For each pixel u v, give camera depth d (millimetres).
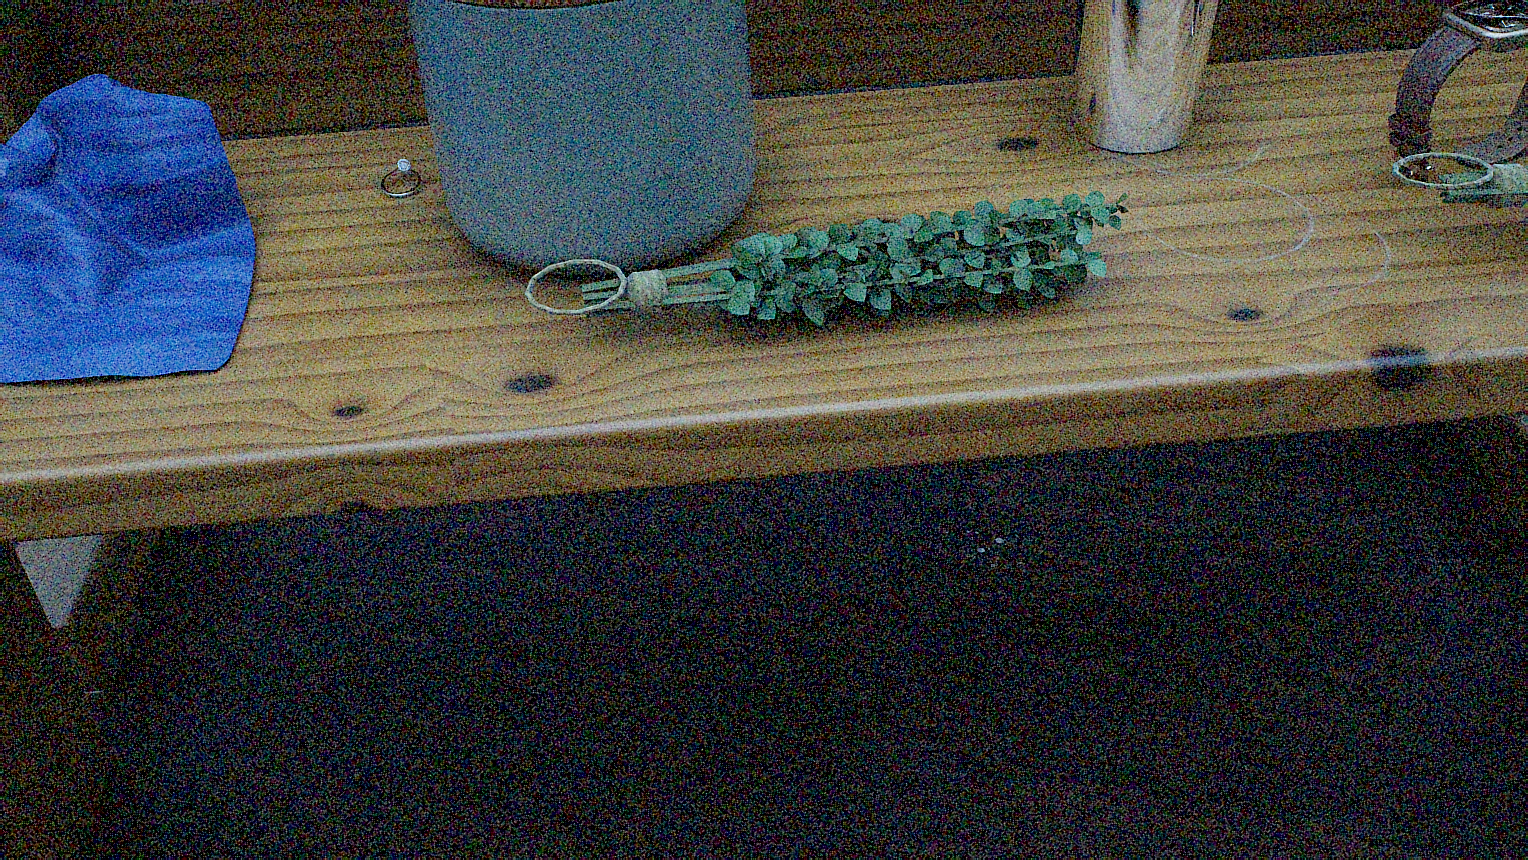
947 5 1148
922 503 1224
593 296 611
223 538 1234
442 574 1186
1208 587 1132
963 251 618
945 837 965
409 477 586
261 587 1185
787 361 607
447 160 651
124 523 589
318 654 1123
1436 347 593
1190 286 636
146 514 587
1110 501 1215
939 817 978
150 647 1138
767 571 1170
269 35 1125
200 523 592
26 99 1071
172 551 1224
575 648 1115
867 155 743
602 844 974
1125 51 695
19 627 927
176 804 1018
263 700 1089
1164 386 586
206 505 587
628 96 605
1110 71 705
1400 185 694
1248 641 1086
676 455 588
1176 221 679
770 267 611
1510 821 953
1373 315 612
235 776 1034
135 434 590
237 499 586
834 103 791
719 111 638
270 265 688
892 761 1016
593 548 1201
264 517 593
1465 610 1100
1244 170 712
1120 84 707
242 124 1166
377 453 578
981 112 774
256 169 764
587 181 623
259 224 719
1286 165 714
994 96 788
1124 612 1116
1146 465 1248
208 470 577
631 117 611
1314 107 760
